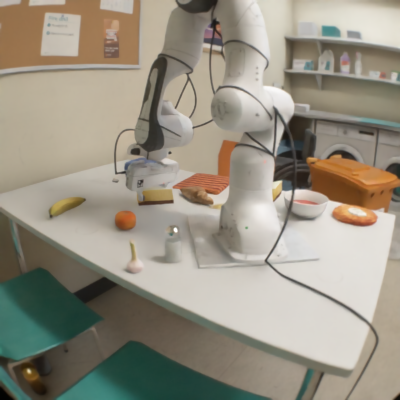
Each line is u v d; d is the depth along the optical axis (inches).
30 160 51.00
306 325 21.66
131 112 68.43
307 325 21.65
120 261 29.82
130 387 27.55
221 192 49.62
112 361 30.48
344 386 44.42
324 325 21.51
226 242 32.59
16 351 28.96
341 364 17.55
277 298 24.94
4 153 46.46
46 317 36.24
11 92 44.98
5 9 37.44
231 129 28.38
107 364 29.99
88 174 57.54
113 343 55.85
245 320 22.44
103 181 53.65
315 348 19.31
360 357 50.80
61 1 46.70
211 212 41.97
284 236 34.84
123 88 65.08
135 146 40.53
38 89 49.21
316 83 135.56
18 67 44.31
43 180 53.99
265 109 28.69
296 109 124.11
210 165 98.50
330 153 116.71
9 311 35.83
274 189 45.20
